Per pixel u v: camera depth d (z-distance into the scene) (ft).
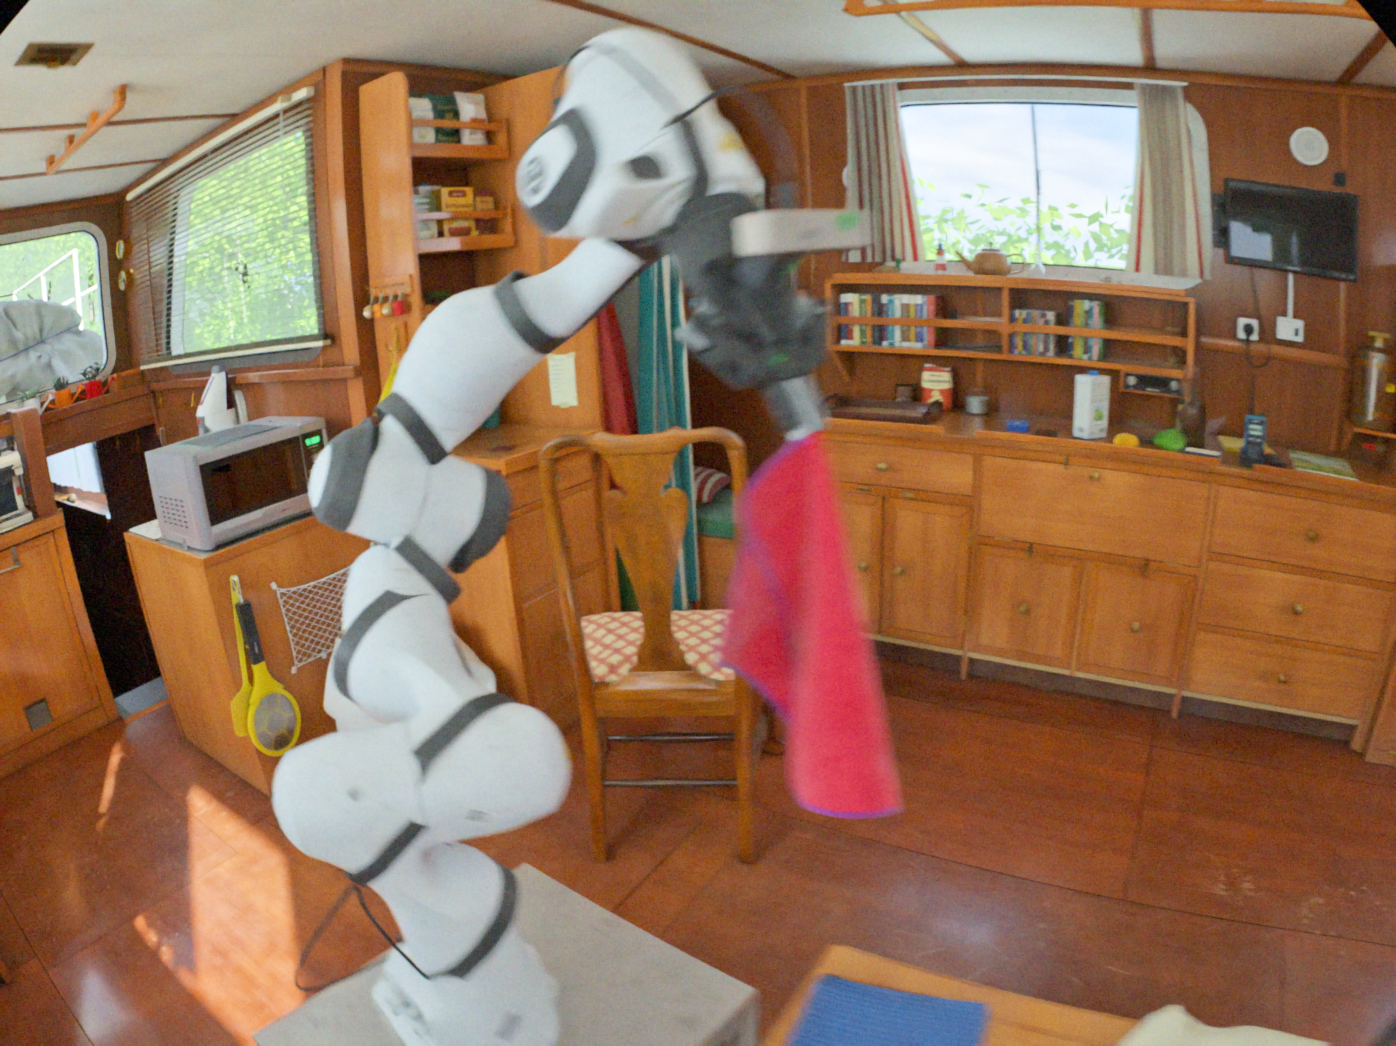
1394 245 5.790
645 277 8.121
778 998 4.825
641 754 7.638
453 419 2.621
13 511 7.248
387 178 6.385
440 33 5.852
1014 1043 1.883
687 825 6.604
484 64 7.123
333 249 6.745
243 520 6.501
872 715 1.850
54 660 7.572
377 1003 2.681
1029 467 7.483
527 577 7.333
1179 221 7.019
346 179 6.422
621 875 6.053
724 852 6.256
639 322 8.275
